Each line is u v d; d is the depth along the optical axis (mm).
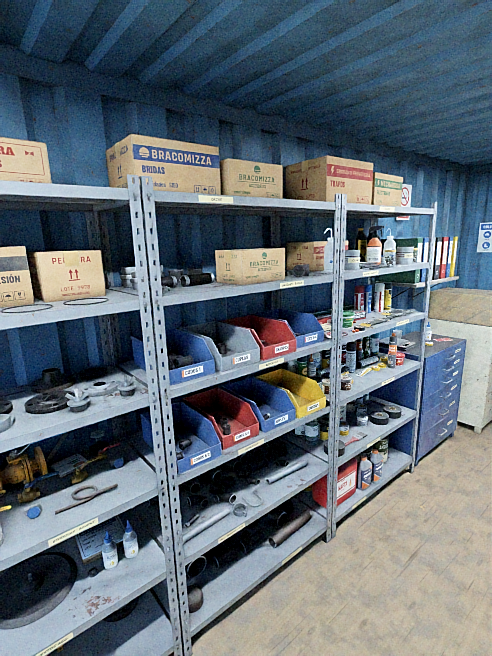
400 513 2382
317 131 2194
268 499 1822
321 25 1139
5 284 1109
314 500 2337
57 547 1571
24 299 1149
